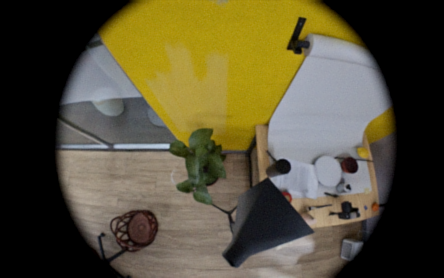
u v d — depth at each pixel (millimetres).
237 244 439
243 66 578
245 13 385
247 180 1670
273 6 361
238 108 870
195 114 933
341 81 610
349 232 1483
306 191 916
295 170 958
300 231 454
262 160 979
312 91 689
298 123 971
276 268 1383
